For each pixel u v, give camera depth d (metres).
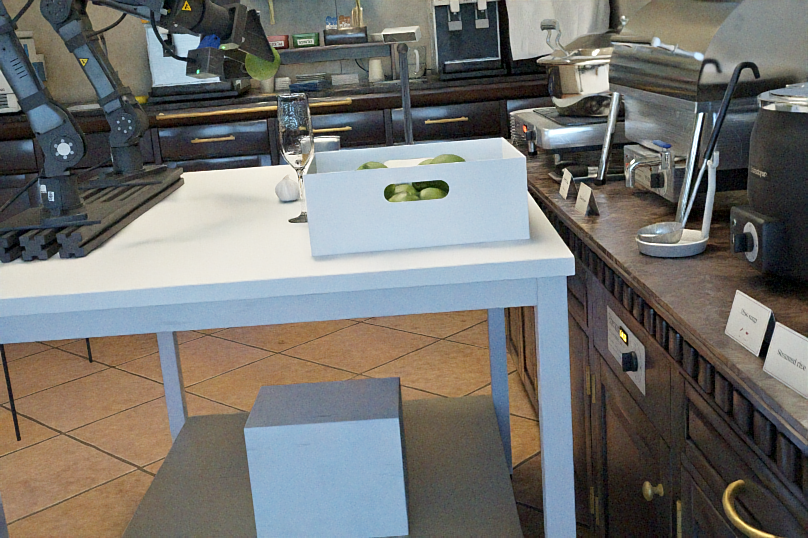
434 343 3.757
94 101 4.541
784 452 1.031
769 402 0.995
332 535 1.906
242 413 2.586
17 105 4.018
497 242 1.431
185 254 1.516
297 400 1.971
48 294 1.336
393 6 4.563
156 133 3.959
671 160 1.715
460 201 1.423
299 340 3.925
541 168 2.548
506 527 1.906
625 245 1.662
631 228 1.785
